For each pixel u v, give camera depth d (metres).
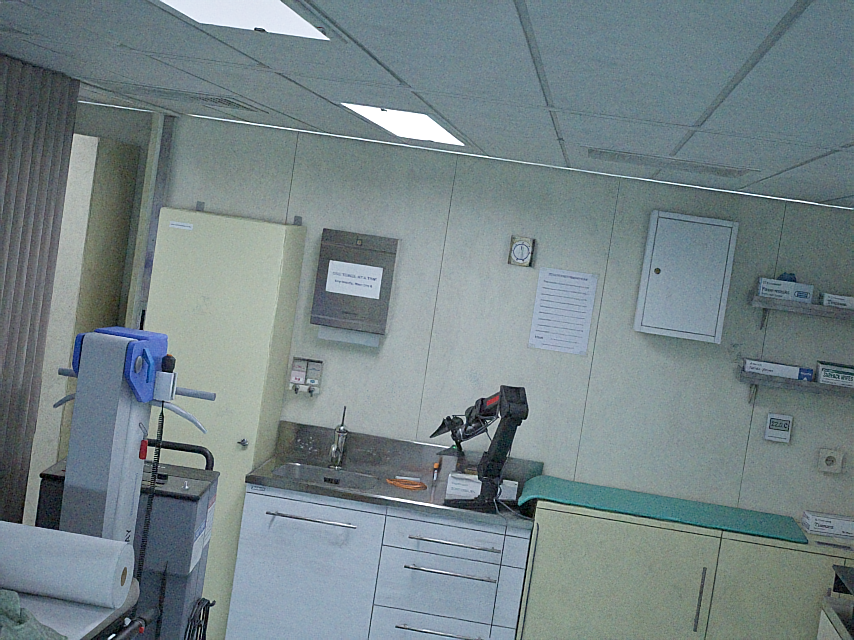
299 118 4.979
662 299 5.511
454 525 5.272
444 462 5.768
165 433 5.484
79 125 6.055
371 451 5.796
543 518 5.226
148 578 4.628
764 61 2.005
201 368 5.459
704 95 2.526
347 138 5.767
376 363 5.795
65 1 2.521
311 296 5.809
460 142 4.930
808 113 2.563
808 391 5.480
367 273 5.651
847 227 5.586
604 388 5.707
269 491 5.337
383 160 5.756
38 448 5.599
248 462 5.456
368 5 2.026
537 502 5.227
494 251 5.727
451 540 5.276
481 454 5.752
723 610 5.176
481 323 5.745
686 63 2.147
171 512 4.519
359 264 5.654
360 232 5.778
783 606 5.153
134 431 4.305
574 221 5.690
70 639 3.150
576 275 5.695
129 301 5.884
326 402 5.822
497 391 5.750
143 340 4.245
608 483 5.722
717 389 5.663
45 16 2.814
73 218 5.545
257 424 5.446
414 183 5.748
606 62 2.270
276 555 5.345
